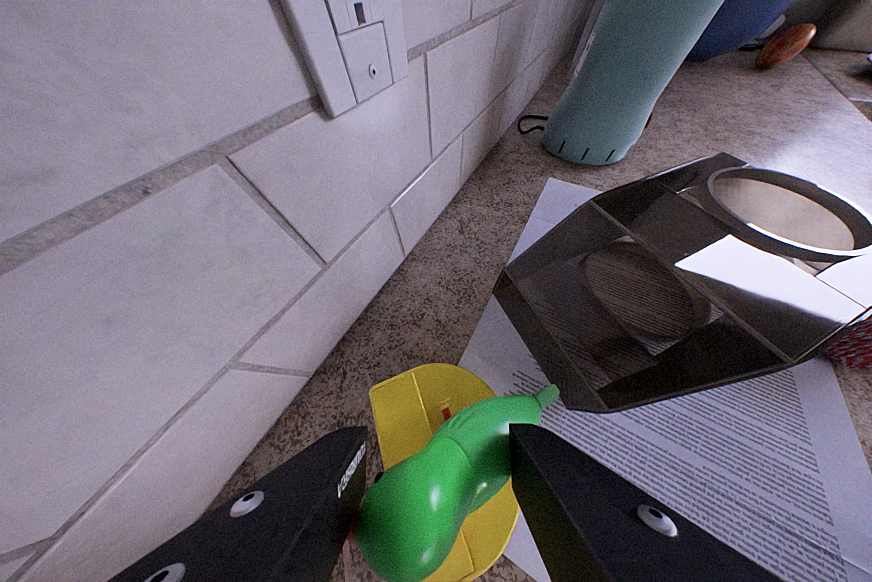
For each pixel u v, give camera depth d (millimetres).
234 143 76
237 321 102
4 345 53
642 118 276
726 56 581
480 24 176
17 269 51
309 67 83
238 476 145
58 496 73
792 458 144
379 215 166
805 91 451
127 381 77
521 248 244
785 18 666
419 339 192
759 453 145
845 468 140
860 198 276
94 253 59
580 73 273
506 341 189
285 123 87
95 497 84
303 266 122
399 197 179
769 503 133
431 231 262
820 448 146
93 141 53
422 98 151
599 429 154
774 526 128
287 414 164
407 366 180
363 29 93
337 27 83
